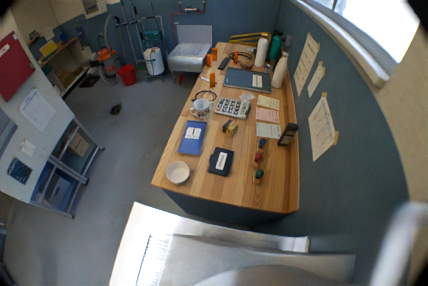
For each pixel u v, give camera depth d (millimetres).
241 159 716
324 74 476
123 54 2378
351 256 158
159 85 2247
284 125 812
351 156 303
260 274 137
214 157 705
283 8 1165
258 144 733
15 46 367
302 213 494
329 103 440
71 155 1475
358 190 254
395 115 167
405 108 140
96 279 965
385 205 165
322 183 418
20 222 1102
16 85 488
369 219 196
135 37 2059
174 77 2337
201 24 1770
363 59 229
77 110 2093
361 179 252
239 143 758
